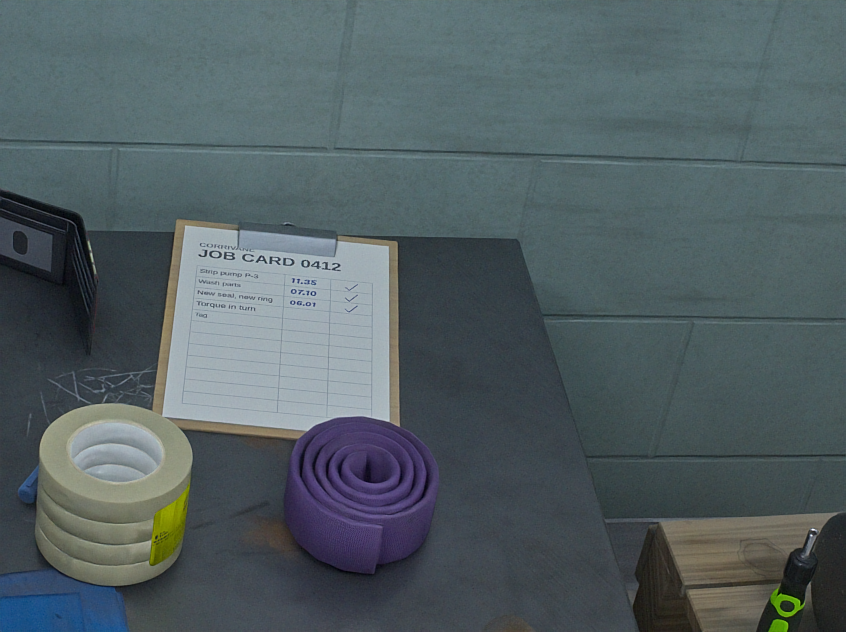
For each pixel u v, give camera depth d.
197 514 1.855
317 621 1.776
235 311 2.072
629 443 2.572
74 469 1.733
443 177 2.266
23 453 1.883
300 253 2.158
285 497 1.862
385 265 2.163
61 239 2.037
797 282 2.441
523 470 1.959
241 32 2.110
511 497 1.928
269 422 1.954
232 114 2.173
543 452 1.982
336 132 2.207
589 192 2.309
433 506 1.850
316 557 1.823
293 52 2.134
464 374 2.055
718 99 2.252
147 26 2.088
